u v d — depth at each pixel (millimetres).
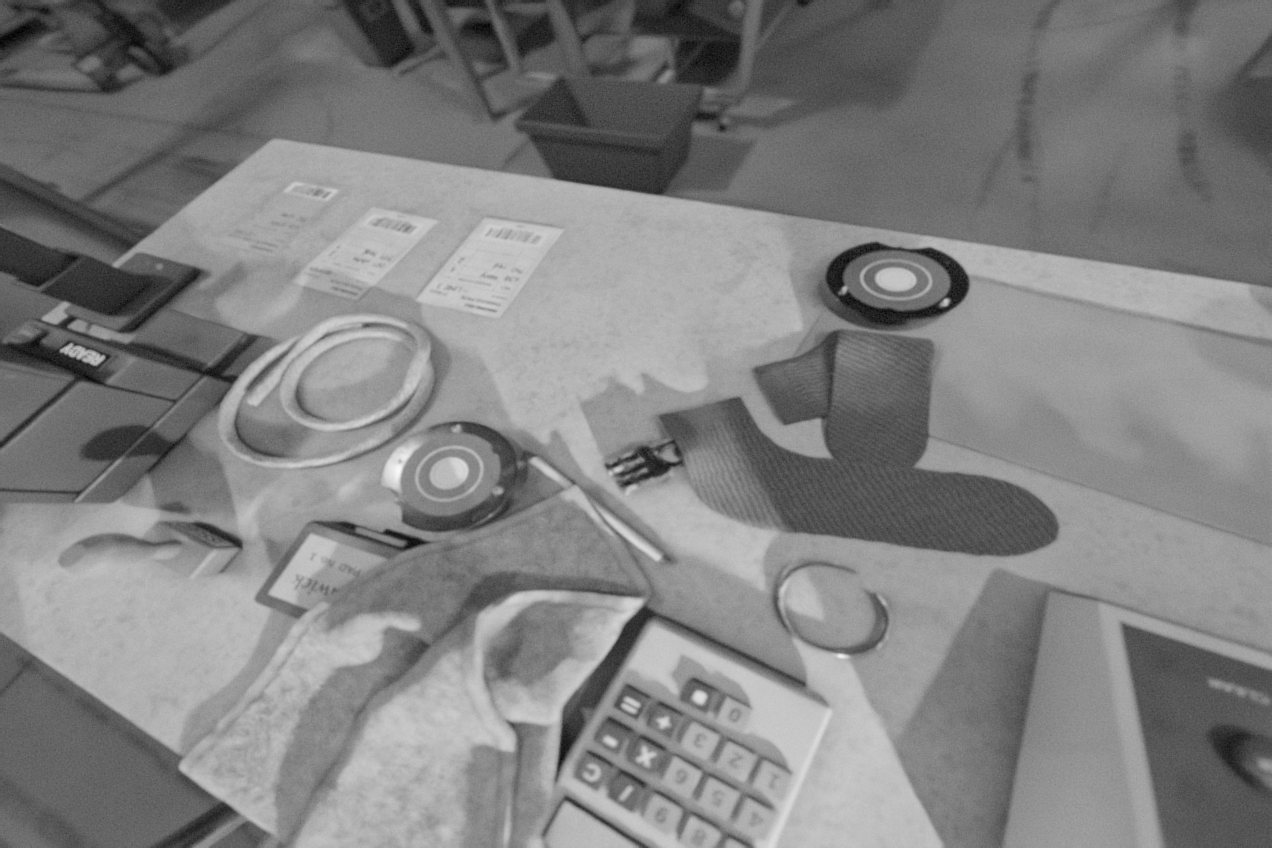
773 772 197
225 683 259
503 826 196
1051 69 1752
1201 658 184
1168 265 1298
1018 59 1803
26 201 998
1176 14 1816
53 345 302
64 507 326
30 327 308
